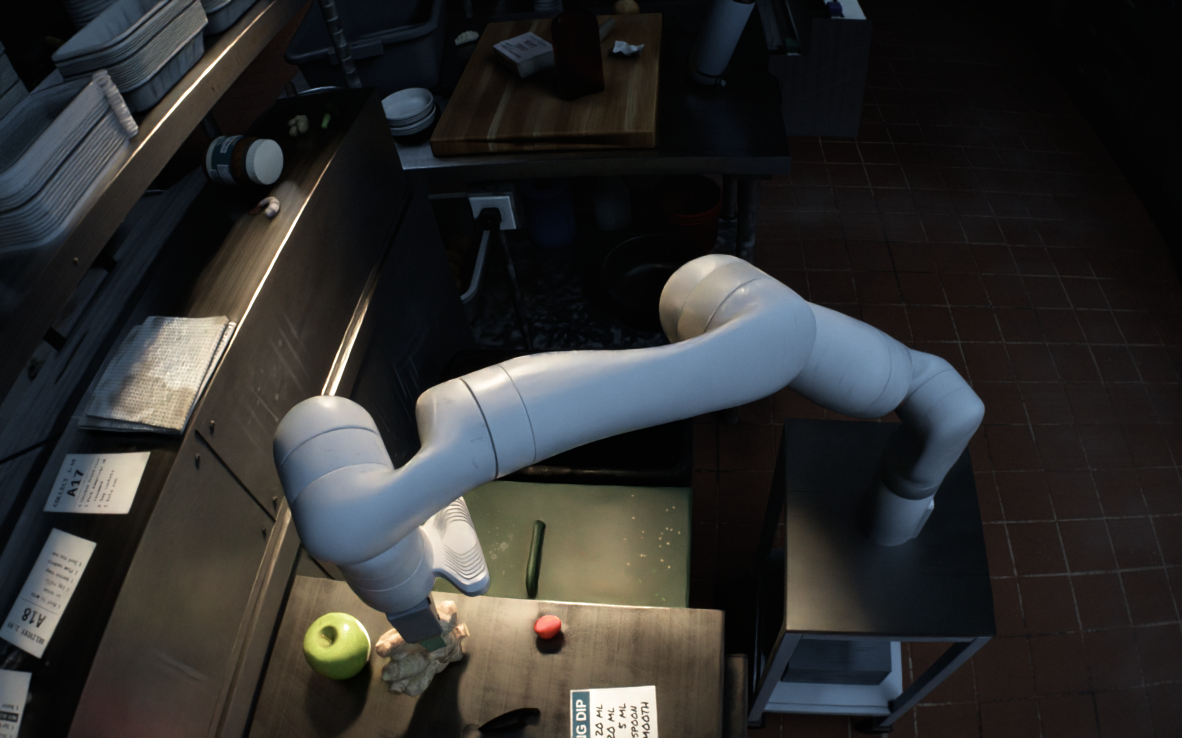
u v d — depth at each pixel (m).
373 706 0.768
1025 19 3.461
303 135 1.081
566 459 1.710
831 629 0.933
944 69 3.128
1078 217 2.369
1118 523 1.611
